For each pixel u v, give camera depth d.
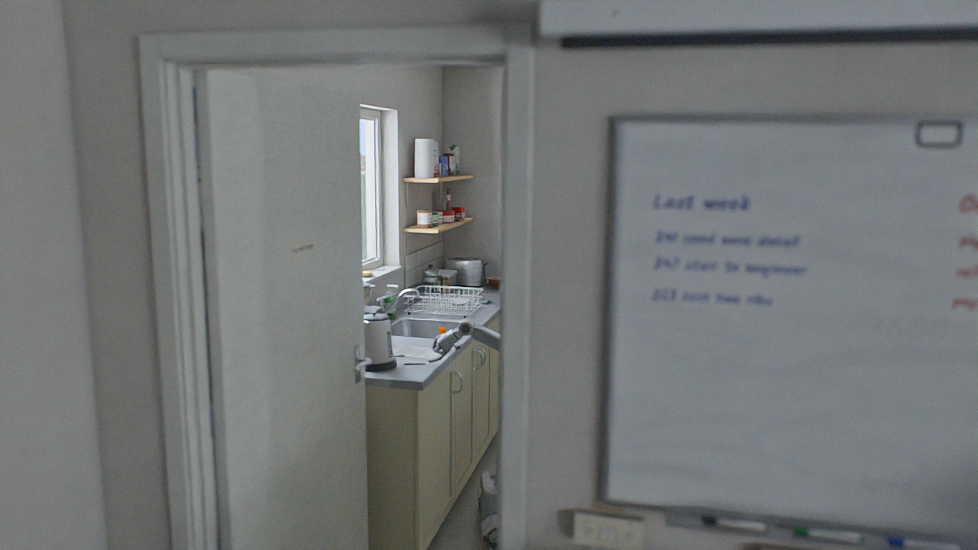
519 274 1.655
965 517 1.526
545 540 1.761
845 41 1.332
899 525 1.558
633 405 1.647
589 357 1.664
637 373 1.634
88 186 1.891
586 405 1.683
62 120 1.841
